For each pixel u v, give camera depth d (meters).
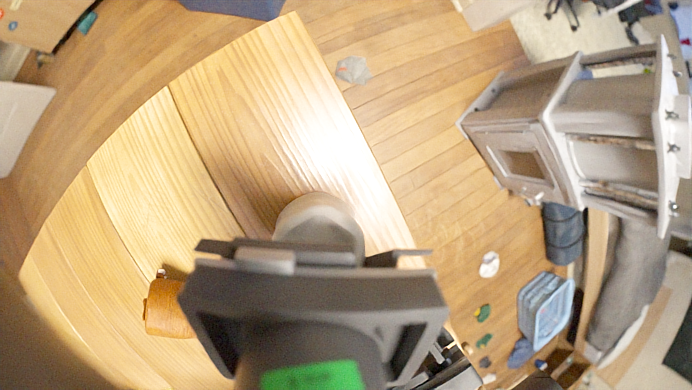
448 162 1.052
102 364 0.213
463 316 1.244
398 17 0.903
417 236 1.087
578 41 1.093
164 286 0.177
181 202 0.209
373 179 0.237
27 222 0.647
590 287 1.161
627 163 0.382
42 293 0.170
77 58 0.625
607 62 0.442
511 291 1.291
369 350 0.073
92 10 0.571
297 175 0.225
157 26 0.720
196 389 0.249
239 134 0.209
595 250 1.061
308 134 0.220
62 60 0.587
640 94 0.300
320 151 0.224
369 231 0.246
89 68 0.662
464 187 1.088
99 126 0.739
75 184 0.175
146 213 0.203
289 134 0.217
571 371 1.332
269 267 0.088
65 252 0.181
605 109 0.366
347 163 0.231
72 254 0.184
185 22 0.749
